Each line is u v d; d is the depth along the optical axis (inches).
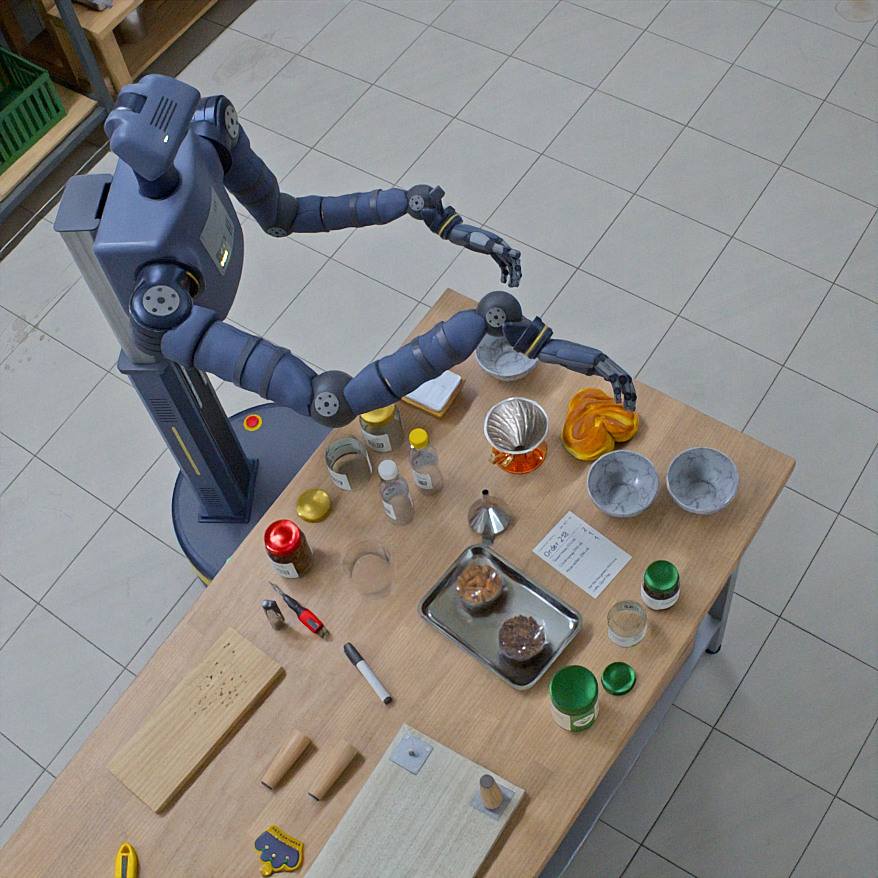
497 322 78.99
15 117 152.16
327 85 167.05
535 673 86.89
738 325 140.18
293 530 90.14
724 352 138.57
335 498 95.80
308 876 80.74
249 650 89.44
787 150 152.50
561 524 92.51
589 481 91.72
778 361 137.22
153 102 79.84
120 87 159.56
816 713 116.93
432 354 80.19
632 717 84.56
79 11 153.55
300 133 162.96
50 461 141.43
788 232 146.03
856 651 119.53
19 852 84.15
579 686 81.67
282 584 92.64
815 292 141.30
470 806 82.02
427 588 91.19
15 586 133.80
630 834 113.31
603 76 162.23
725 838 112.01
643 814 114.12
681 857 111.64
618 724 84.43
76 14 153.31
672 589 85.90
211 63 172.23
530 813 82.02
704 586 88.78
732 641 121.69
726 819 112.90
